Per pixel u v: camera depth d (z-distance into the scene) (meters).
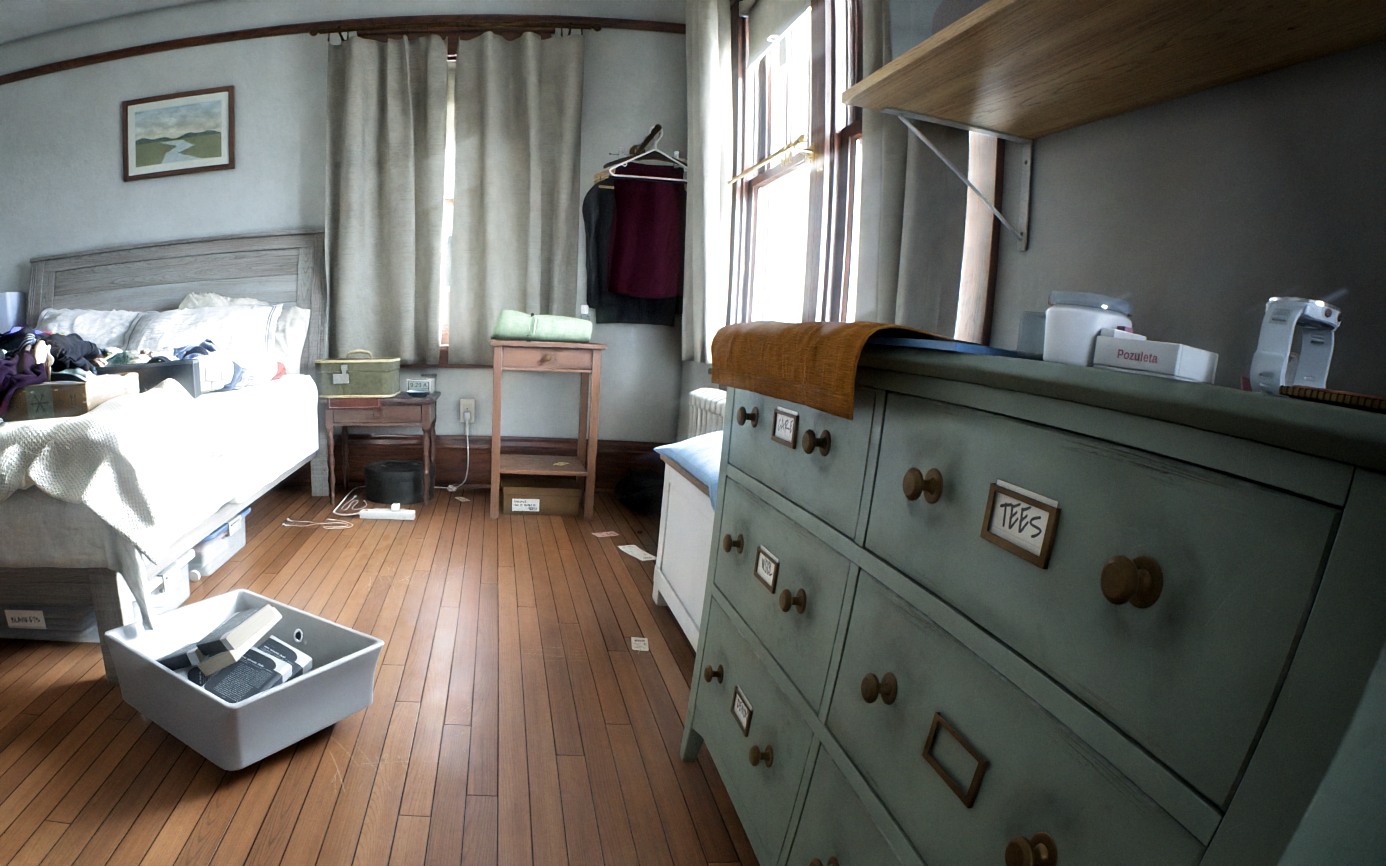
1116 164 0.748
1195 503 0.290
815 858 0.737
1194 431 0.287
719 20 2.155
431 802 1.298
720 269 2.518
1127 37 0.519
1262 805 0.239
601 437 3.680
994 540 0.480
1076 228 0.861
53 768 1.362
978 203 1.084
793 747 0.876
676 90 2.992
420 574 2.484
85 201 3.389
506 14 2.900
